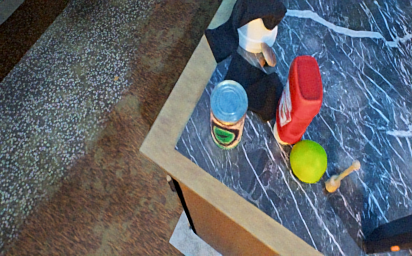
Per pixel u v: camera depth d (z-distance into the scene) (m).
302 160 0.482
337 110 0.585
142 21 2.061
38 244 1.476
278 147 0.554
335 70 0.623
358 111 0.584
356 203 0.512
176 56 1.937
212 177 0.535
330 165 0.539
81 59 1.933
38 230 1.503
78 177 1.612
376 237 0.447
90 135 1.713
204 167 0.540
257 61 0.634
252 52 0.644
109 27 2.041
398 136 0.562
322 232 0.493
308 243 0.486
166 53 1.948
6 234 1.498
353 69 0.624
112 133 1.717
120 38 2.001
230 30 0.663
